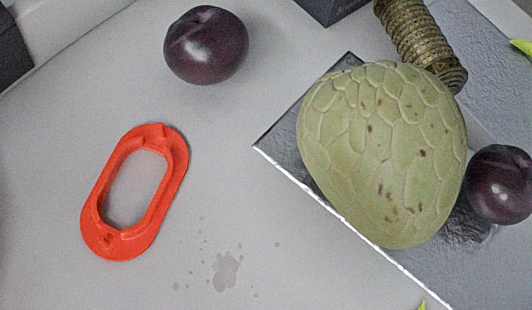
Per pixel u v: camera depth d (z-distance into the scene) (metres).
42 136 0.304
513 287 0.298
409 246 0.245
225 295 0.275
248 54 0.355
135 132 0.311
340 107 0.240
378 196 0.231
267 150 0.321
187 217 0.294
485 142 0.349
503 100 0.372
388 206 0.230
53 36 0.316
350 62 0.364
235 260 0.286
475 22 0.411
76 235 0.278
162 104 0.327
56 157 0.299
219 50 0.295
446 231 0.311
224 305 0.273
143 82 0.333
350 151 0.237
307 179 0.315
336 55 0.366
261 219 0.300
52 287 0.261
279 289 0.281
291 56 0.359
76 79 0.327
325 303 0.281
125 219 0.287
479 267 0.302
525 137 0.358
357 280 0.289
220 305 0.272
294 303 0.278
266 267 0.286
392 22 0.355
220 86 0.339
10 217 0.275
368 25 0.386
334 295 0.284
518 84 0.383
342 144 0.239
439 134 0.224
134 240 0.279
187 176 0.306
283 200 0.307
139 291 0.269
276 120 0.333
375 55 0.372
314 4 0.367
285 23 0.374
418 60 0.337
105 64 0.336
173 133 0.314
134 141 0.298
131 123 0.317
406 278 0.294
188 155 0.308
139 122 0.318
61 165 0.297
